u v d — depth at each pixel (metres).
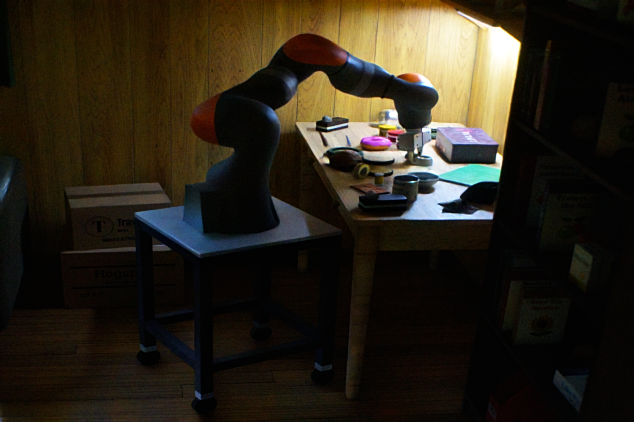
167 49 3.619
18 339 3.440
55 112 3.694
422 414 3.060
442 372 3.323
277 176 3.953
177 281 3.707
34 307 3.690
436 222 2.794
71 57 3.589
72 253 3.576
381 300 3.860
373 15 3.646
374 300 3.858
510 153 2.622
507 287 2.691
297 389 3.182
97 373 3.233
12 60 3.482
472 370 3.000
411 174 3.098
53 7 3.481
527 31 2.444
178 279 3.703
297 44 2.963
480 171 3.227
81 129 3.743
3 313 3.166
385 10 3.641
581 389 2.364
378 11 3.642
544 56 2.442
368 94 3.124
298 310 3.748
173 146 3.829
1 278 3.111
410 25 3.684
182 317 3.259
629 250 1.975
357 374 3.086
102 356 3.345
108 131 3.762
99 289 3.673
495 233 2.750
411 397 3.158
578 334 2.752
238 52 3.660
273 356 3.038
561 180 2.423
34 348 3.380
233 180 2.808
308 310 3.751
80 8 3.496
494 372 3.015
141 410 3.024
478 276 3.862
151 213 3.008
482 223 2.815
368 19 3.652
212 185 2.844
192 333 3.534
